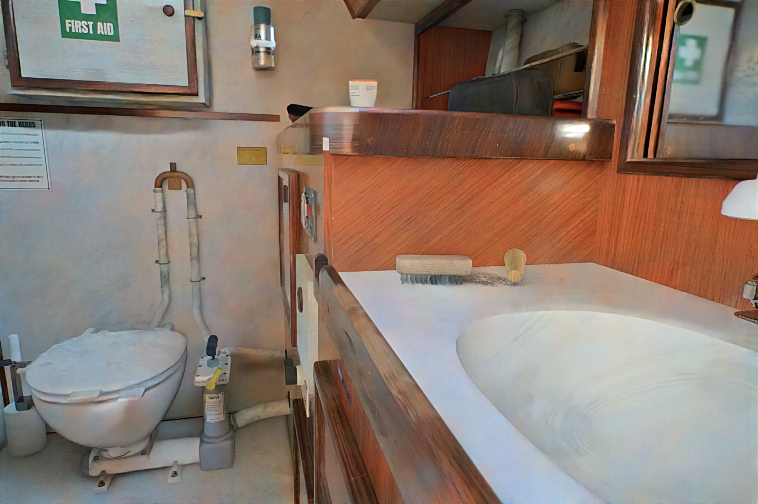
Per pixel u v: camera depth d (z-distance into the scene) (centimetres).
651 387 49.4
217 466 132.6
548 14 131.9
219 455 132.1
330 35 146.5
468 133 64.1
